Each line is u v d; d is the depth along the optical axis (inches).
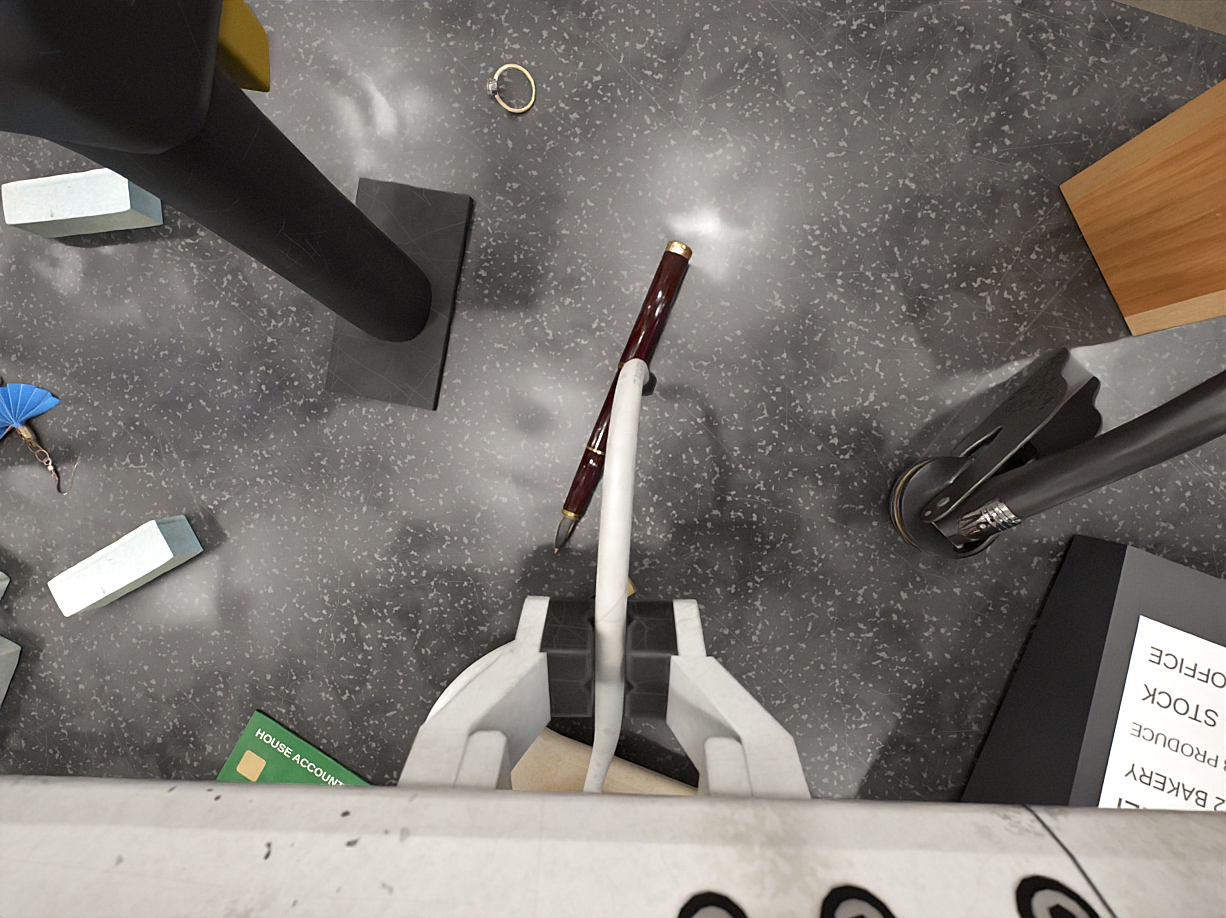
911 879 2.29
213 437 10.63
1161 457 6.32
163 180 5.13
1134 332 9.21
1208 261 7.66
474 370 10.20
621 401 4.64
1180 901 2.23
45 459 10.84
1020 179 9.37
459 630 10.36
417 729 10.48
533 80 9.96
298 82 10.30
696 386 9.89
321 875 2.29
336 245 7.24
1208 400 5.93
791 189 9.66
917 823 2.52
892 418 9.64
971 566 9.61
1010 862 2.35
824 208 9.63
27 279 10.84
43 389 10.85
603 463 9.82
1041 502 7.25
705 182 9.78
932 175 9.48
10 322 10.89
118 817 2.50
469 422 10.23
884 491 9.69
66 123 3.75
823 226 9.64
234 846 2.38
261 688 10.70
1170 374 9.27
